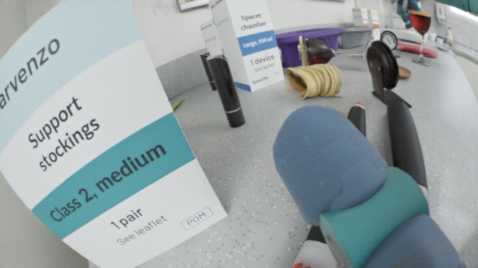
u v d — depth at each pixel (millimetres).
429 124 117
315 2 546
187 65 414
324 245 66
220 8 224
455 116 107
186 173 86
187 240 105
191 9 365
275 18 498
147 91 62
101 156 61
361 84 221
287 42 308
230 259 89
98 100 52
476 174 55
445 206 60
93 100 51
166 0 320
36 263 79
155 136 71
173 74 405
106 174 65
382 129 135
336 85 187
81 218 64
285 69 368
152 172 77
